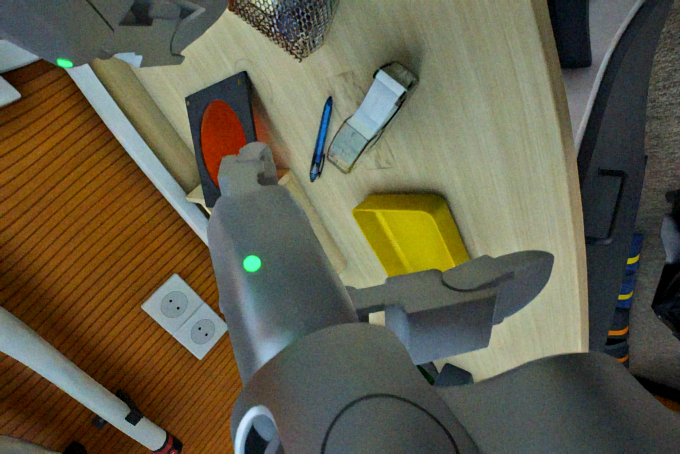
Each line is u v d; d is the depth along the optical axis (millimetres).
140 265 665
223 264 125
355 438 73
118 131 569
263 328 109
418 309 129
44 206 546
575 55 552
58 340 578
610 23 633
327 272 123
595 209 474
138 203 651
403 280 144
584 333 423
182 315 721
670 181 1032
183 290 716
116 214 628
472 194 359
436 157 353
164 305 694
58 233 566
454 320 135
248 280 116
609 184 543
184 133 637
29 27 100
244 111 440
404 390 84
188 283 731
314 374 88
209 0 177
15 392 541
